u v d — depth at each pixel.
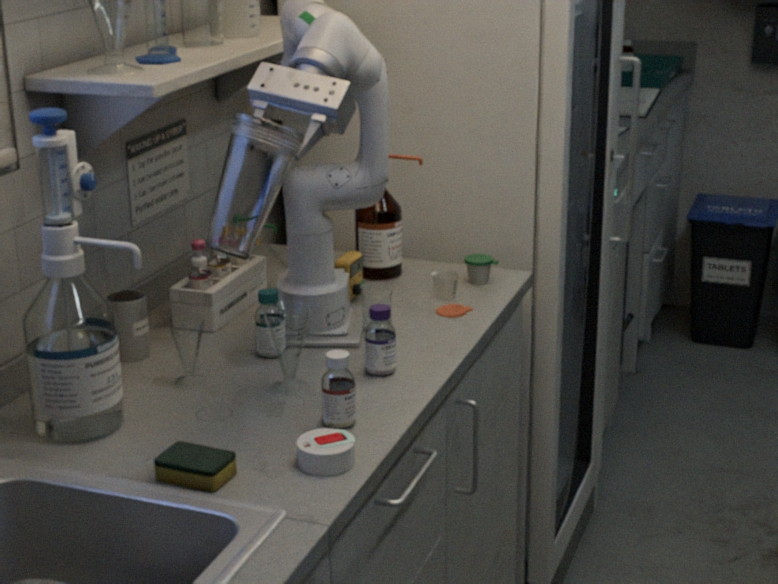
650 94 4.128
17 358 1.957
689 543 3.284
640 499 3.504
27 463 1.748
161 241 2.341
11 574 1.738
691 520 3.394
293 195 2.110
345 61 1.791
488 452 2.404
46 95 1.960
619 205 3.523
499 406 2.446
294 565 1.503
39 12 1.921
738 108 4.617
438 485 2.106
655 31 4.632
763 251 4.357
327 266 2.161
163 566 1.673
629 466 3.687
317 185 2.105
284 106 1.758
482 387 2.309
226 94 2.474
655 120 3.833
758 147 4.637
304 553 1.528
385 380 2.011
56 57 1.974
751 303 4.437
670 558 3.217
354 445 1.735
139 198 2.247
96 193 2.120
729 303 4.465
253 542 1.545
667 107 4.048
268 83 1.758
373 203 2.151
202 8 2.391
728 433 3.883
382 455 1.768
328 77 1.751
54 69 1.953
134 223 2.240
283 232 2.866
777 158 4.626
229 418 1.886
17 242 1.931
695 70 4.627
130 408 1.922
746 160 4.667
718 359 4.429
